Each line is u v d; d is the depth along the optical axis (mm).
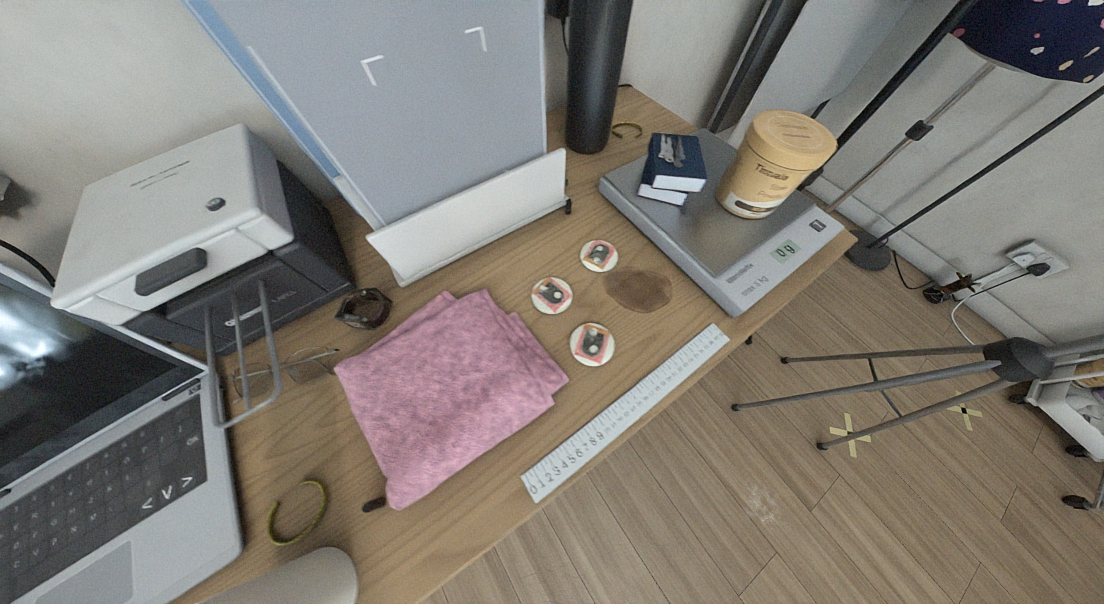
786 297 365
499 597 767
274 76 174
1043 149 819
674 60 674
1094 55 419
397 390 283
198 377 308
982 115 901
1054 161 809
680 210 391
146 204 244
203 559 233
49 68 223
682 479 896
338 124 215
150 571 227
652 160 382
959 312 1158
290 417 302
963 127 954
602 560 804
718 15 639
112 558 230
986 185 972
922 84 988
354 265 396
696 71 748
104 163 290
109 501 251
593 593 769
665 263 391
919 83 994
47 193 276
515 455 284
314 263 309
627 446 944
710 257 353
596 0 315
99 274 207
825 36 704
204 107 309
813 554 795
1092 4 377
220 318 290
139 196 249
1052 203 852
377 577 239
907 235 1244
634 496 877
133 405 284
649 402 304
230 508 252
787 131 308
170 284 223
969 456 898
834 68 894
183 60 274
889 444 926
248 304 298
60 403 245
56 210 289
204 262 229
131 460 269
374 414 271
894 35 983
